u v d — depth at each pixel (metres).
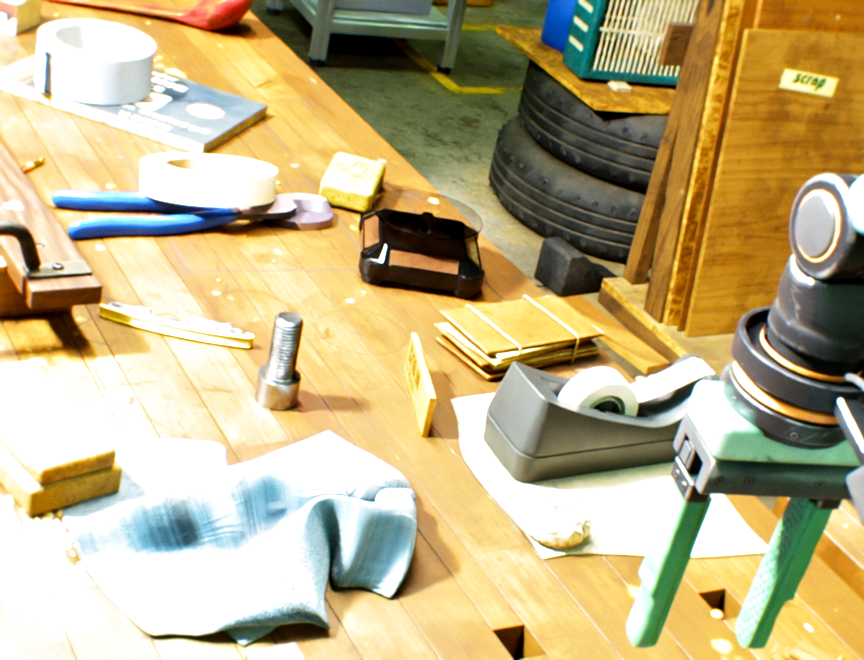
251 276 1.212
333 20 4.338
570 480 1.037
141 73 1.445
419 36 4.456
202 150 1.402
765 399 0.681
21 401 0.930
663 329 3.178
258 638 0.835
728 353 3.138
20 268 1.043
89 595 0.839
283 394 1.038
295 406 1.053
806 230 0.655
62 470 0.885
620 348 3.161
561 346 1.174
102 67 1.414
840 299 0.661
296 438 1.018
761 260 3.180
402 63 4.564
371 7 4.445
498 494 1.003
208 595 0.855
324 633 0.849
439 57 4.543
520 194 3.592
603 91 3.415
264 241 1.273
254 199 1.265
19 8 1.578
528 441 1.005
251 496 0.901
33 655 0.789
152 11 1.709
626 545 0.980
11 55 1.536
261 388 1.041
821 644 0.930
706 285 3.133
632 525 1.002
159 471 0.951
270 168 1.309
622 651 0.887
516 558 0.947
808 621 0.949
